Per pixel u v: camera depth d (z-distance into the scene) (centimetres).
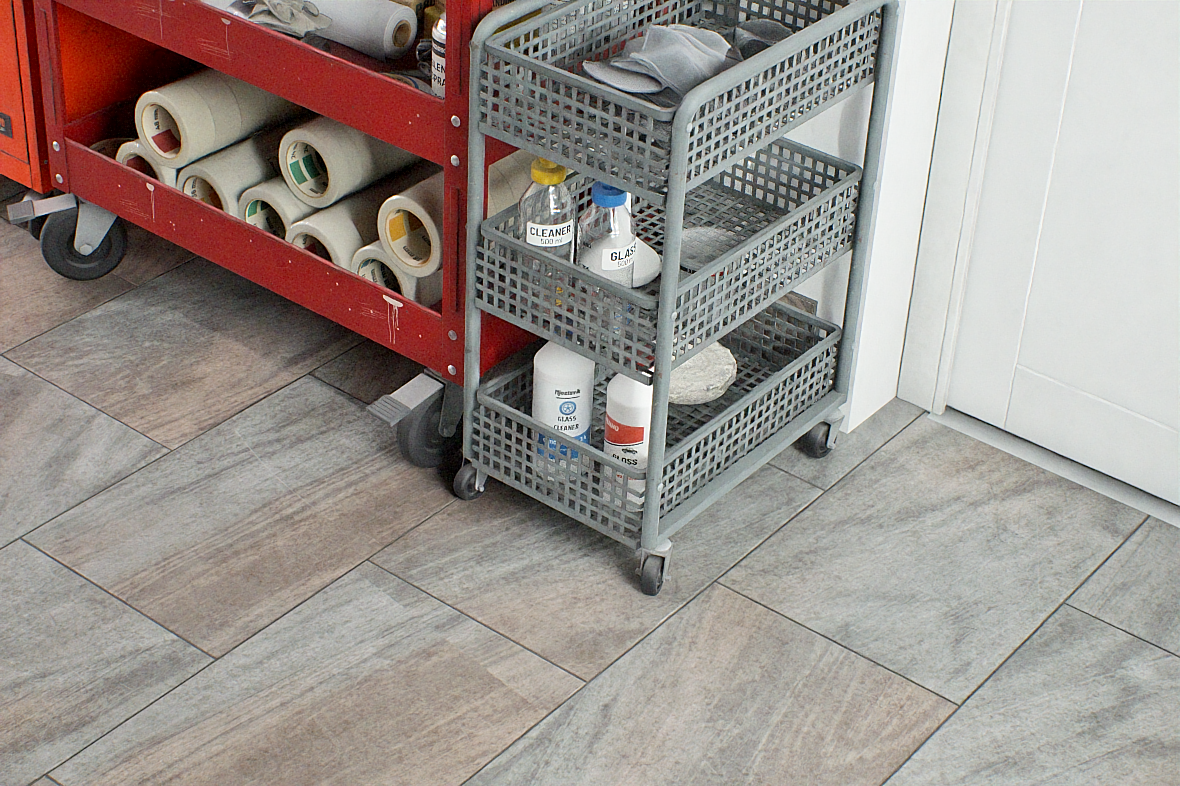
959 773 238.8
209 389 295.2
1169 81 256.8
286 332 308.3
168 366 299.5
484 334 270.6
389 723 241.3
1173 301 268.8
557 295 249.6
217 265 323.0
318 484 278.1
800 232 262.1
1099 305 275.9
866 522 276.8
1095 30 260.2
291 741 238.1
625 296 242.6
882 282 284.1
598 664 251.3
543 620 257.5
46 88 301.3
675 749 239.9
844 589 265.1
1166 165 261.6
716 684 249.3
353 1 279.6
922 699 248.8
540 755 238.1
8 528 267.4
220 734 238.5
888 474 285.9
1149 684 252.9
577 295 247.5
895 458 289.1
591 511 264.6
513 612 258.5
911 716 246.3
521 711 243.9
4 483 275.2
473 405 267.7
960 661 254.7
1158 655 257.4
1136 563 272.3
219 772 233.5
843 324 280.3
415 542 269.0
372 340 307.6
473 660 250.9
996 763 240.4
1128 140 263.5
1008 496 283.0
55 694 242.7
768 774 237.3
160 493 274.9
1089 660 256.0
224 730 239.0
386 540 269.0
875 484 283.9
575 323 249.6
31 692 242.7
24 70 306.8
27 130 312.5
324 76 264.3
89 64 314.6
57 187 309.6
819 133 275.5
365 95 261.0
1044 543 274.9
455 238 260.7
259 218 295.3
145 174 305.7
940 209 283.5
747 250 252.8
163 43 281.3
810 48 246.8
